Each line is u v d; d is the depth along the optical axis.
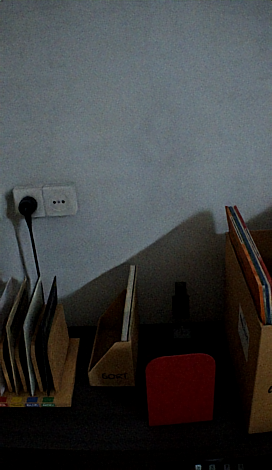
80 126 0.945
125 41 0.864
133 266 1.021
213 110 0.918
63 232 1.054
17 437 0.822
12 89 0.915
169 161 0.971
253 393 0.742
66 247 1.071
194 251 1.061
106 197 1.013
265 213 1.011
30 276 1.110
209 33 0.848
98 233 1.052
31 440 0.815
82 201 1.019
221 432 0.801
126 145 0.960
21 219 1.045
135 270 1.001
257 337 0.702
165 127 0.939
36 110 0.933
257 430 0.784
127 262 1.081
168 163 0.973
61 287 1.119
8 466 0.834
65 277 1.106
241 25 0.836
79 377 0.972
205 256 1.065
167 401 0.802
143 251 1.067
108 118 0.936
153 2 0.827
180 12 0.833
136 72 0.891
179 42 0.860
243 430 0.799
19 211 0.967
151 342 1.065
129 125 0.940
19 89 0.915
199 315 1.138
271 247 0.997
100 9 0.837
